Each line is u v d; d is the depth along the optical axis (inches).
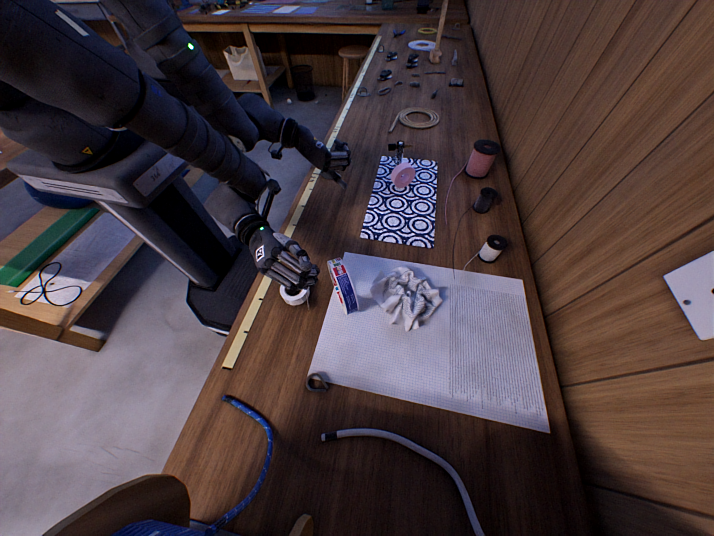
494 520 13.02
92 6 93.04
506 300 20.21
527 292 20.59
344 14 76.51
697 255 10.68
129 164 19.05
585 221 17.43
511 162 30.84
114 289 58.35
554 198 21.29
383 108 39.86
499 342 18.31
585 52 19.85
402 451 14.81
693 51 11.90
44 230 58.10
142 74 9.82
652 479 11.08
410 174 27.07
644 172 13.61
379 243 23.96
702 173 10.90
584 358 15.82
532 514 13.10
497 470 14.18
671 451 10.55
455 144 33.41
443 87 43.90
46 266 51.80
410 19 72.86
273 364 17.85
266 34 109.06
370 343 18.52
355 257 23.07
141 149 20.20
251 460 14.74
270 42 111.28
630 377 12.78
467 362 17.57
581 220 17.82
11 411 44.14
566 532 12.67
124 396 45.20
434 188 28.11
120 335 51.87
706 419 9.59
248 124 19.10
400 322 18.94
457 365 17.48
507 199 27.03
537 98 26.59
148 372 47.51
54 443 41.28
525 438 15.00
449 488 13.80
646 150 13.66
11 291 48.23
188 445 15.22
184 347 50.11
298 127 21.34
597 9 19.09
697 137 11.28
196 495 13.88
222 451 15.02
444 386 16.74
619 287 14.14
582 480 14.60
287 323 19.59
